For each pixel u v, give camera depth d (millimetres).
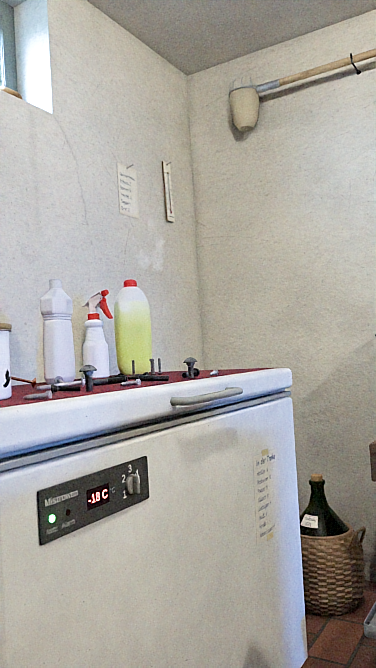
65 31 1870
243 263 2421
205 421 1168
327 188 2229
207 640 1113
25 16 1852
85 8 1967
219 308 2483
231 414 1269
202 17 2115
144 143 2230
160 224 2293
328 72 2223
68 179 1839
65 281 1798
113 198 2037
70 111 1867
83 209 1893
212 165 2495
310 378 2271
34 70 1833
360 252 2164
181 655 1031
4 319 1578
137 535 941
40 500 757
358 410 2173
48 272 1736
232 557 1223
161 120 2349
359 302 2168
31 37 1839
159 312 2248
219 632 1155
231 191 2448
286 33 2256
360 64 2158
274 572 1409
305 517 1971
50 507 771
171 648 1005
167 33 2208
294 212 2300
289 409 1563
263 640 1331
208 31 2210
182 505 1065
